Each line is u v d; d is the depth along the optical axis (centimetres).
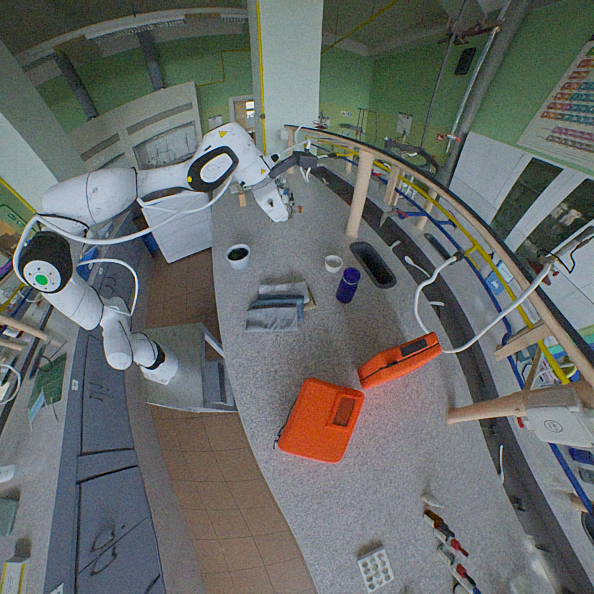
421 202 124.2
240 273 73.8
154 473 61.4
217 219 97.0
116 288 111.1
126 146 147.0
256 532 51.9
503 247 18.7
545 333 16.7
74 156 62.8
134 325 132.2
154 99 108.4
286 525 57.6
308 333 60.1
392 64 121.8
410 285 71.0
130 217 134.8
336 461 32.3
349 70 169.2
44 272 9.9
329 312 64.3
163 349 62.7
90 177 12.1
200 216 173.1
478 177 124.5
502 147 69.2
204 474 81.9
